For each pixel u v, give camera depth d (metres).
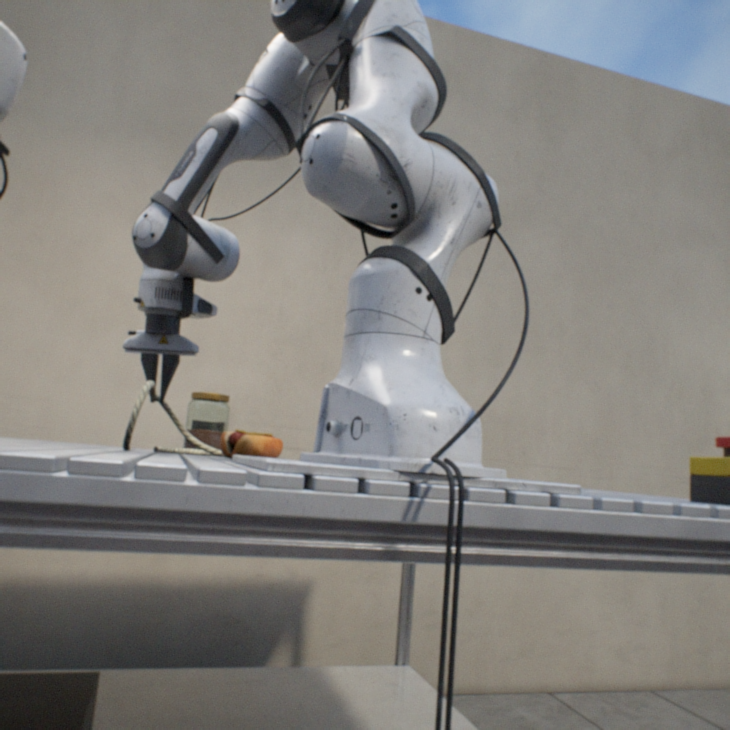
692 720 2.147
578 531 0.553
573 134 2.655
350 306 0.676
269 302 2.193
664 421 2.598
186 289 1.029
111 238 2.071
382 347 0.636
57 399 1.963
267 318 2.183
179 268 0.949
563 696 2.275
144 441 2.019
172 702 1.375
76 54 2.115
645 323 2.634
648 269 2.675
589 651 2.367
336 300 2.263
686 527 0.588
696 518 0.594
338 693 1.510
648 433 2.568
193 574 2.009
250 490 0.473
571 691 2.325
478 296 2.428
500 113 2.565
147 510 0.459
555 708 2.148
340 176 0.639
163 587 1.979
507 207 2.516
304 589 2.101
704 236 2.786
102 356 2.016
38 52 2.081
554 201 2.584
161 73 2.189
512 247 2.499
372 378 0.610
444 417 0.565
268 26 2.325
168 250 0.904
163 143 2.159
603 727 2.019
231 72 2.262
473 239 0.740
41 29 2.094
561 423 2.459
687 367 2.667
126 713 1.299
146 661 1.939
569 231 2.586
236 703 1.399
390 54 0.727
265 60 0.922
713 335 2.728
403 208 0.681
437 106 0.763
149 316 1.029
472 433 0.576
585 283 2.575
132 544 0.453
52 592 1.891
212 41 2.257
